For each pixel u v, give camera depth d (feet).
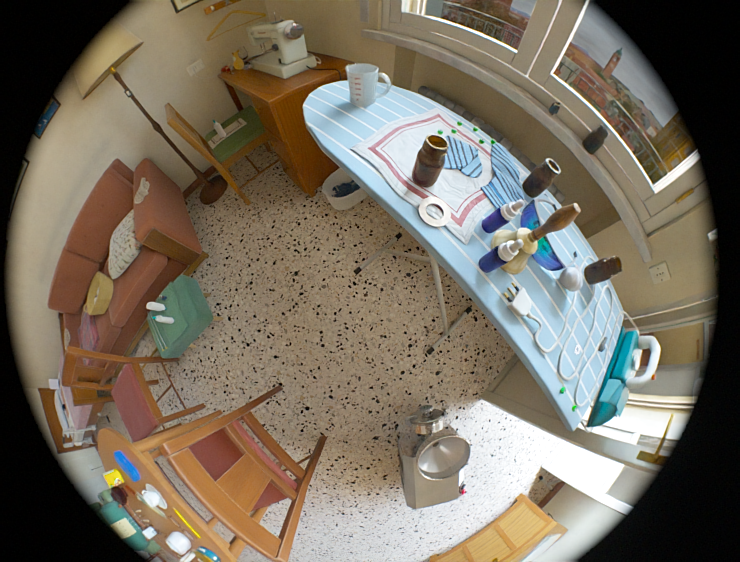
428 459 2.131
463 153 1.153
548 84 0.866
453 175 1.147
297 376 3.454
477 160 1.171
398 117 1.306
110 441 0.816
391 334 3.628
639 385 0.439
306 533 2.324
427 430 2.529
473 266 1.001
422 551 2.016
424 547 2.075
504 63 1.043
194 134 2.671
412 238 4.081
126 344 2.977
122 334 2.742
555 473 1.984
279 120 2.322
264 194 4.454
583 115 0.791
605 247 1.295
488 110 1.898
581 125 0.876
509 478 2.587
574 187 1.586
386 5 1.126
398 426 3.180
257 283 3.908
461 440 2.113
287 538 0.751
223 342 3.606
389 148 1.208
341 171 4.038
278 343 3.610
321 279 3.905
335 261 3.989
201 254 3.638
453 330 3.611
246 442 1.648
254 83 2.158
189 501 2.259
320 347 3.590
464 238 1.037
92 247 2.118
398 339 3.602
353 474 2.904
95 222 1.965
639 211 0.732
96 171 1.744
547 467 2.328
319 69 2.120
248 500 0.943
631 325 1.123
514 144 1.970
